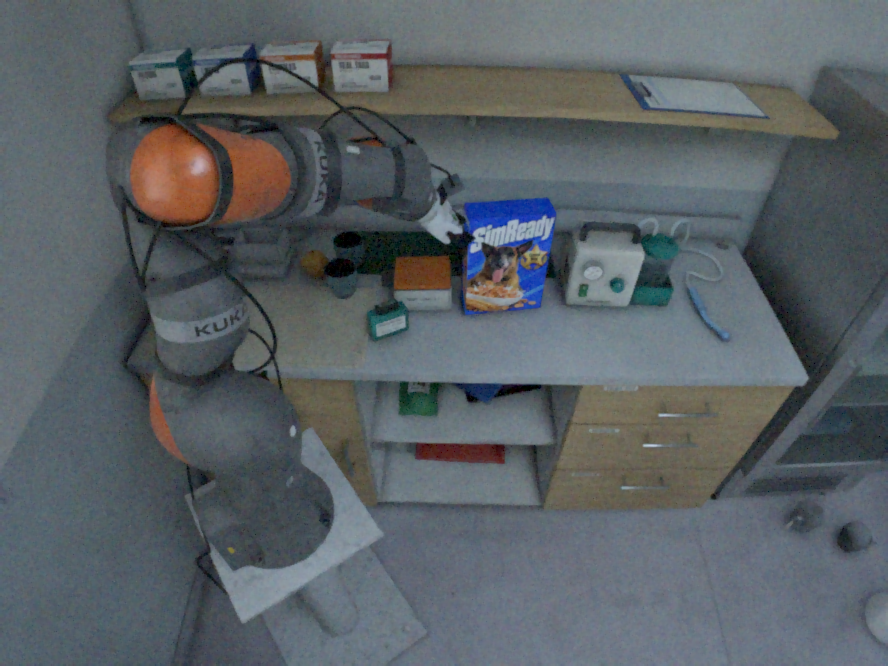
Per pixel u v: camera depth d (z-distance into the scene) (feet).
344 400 4.674
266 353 4.400
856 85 3.974
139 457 4.543
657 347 4.506
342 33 4.273
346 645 5.356
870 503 6.486
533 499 6.241
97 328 3.942
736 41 4.203
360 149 2.639
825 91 4.272
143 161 1.791
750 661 5.209
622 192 5.349
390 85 4.087
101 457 3.975
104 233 3.989
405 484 6.362
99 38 3.667
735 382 4.314
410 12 4.151
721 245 5.541
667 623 5.552
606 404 4.655
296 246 5.432
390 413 5.629
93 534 3.811
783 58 4.271
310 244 5.457
